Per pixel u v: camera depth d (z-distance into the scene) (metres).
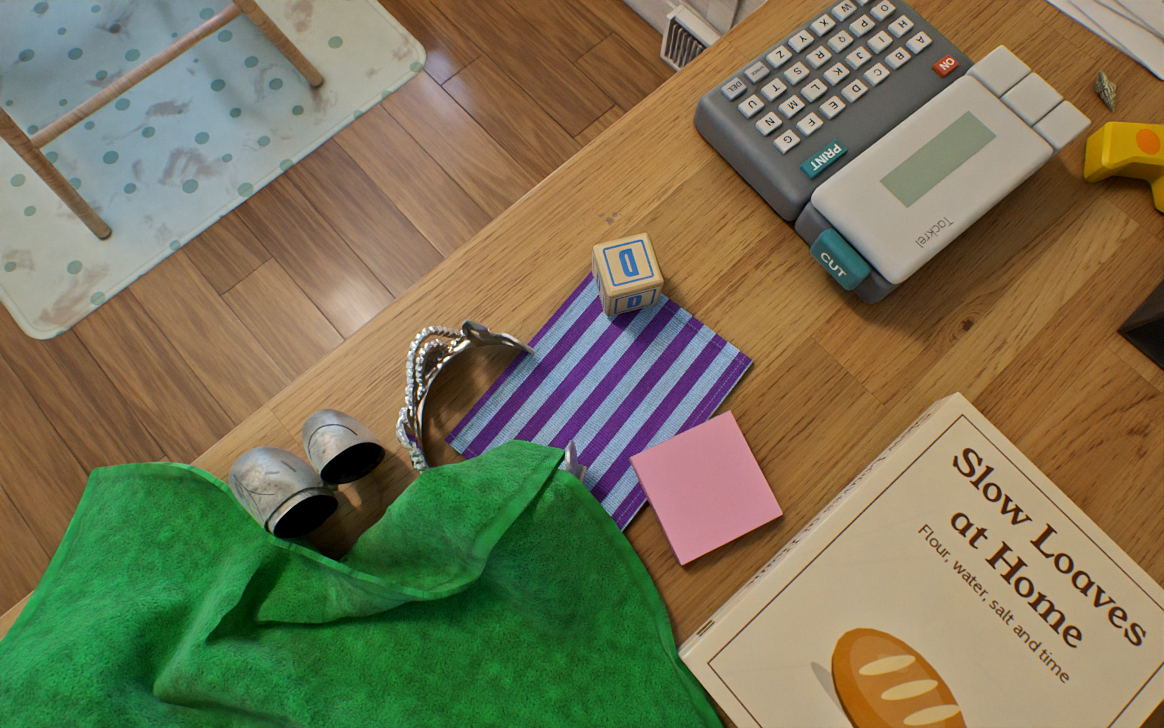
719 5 1.251
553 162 1.356
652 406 0.444
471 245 0.482
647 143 0.506
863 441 0.443
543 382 0.449
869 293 0.451
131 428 1.205
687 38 1.341
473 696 0.382
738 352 0.455
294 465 0.387
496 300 0.470
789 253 0.481
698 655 0.380
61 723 0.342
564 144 1.367
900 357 0.459
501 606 0.396
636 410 0.444
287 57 1.324
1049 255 0.480
